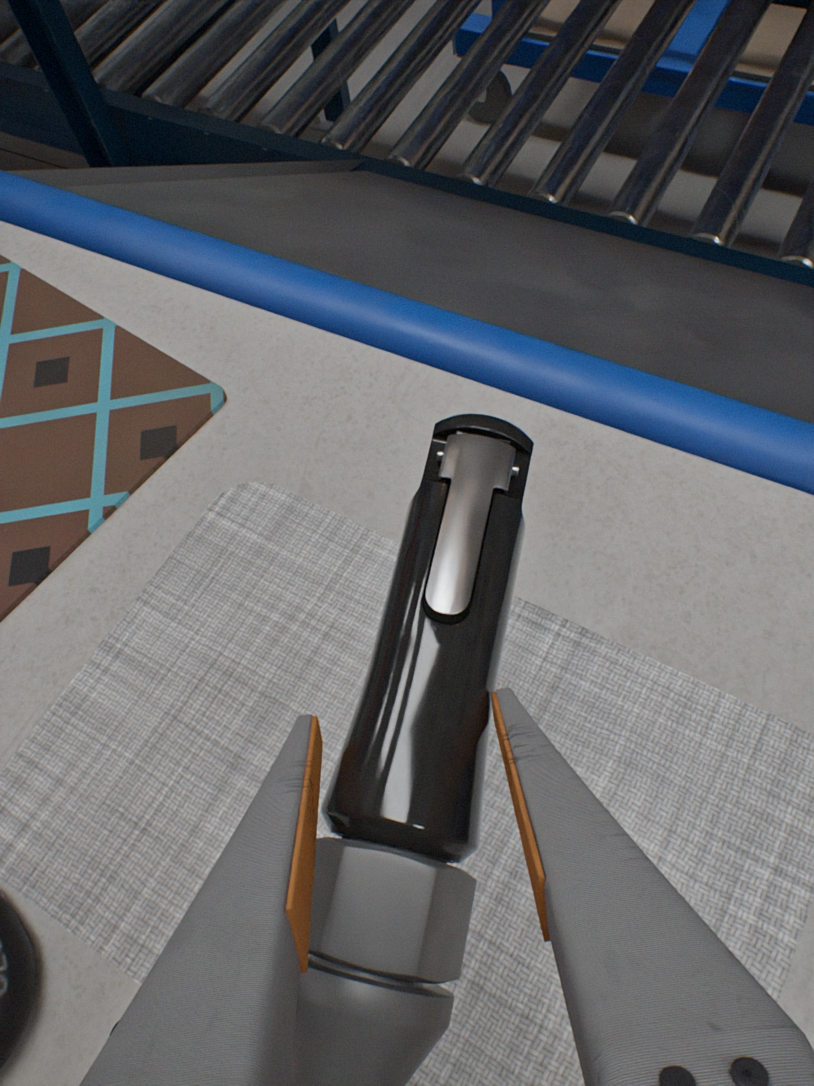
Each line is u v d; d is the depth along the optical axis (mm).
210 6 1323
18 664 366
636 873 138
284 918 141
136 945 304
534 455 391
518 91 1098
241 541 383
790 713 321
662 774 313
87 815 329
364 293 460
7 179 544
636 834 304
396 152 1061
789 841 297
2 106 1361
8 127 1374
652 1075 106
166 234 500
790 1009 274
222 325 454
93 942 306
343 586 366
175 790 330
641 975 120
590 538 367
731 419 392
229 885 148
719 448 391
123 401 430
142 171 723
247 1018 122
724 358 561
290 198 788
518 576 361
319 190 856
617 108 1072
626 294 683
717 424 393
